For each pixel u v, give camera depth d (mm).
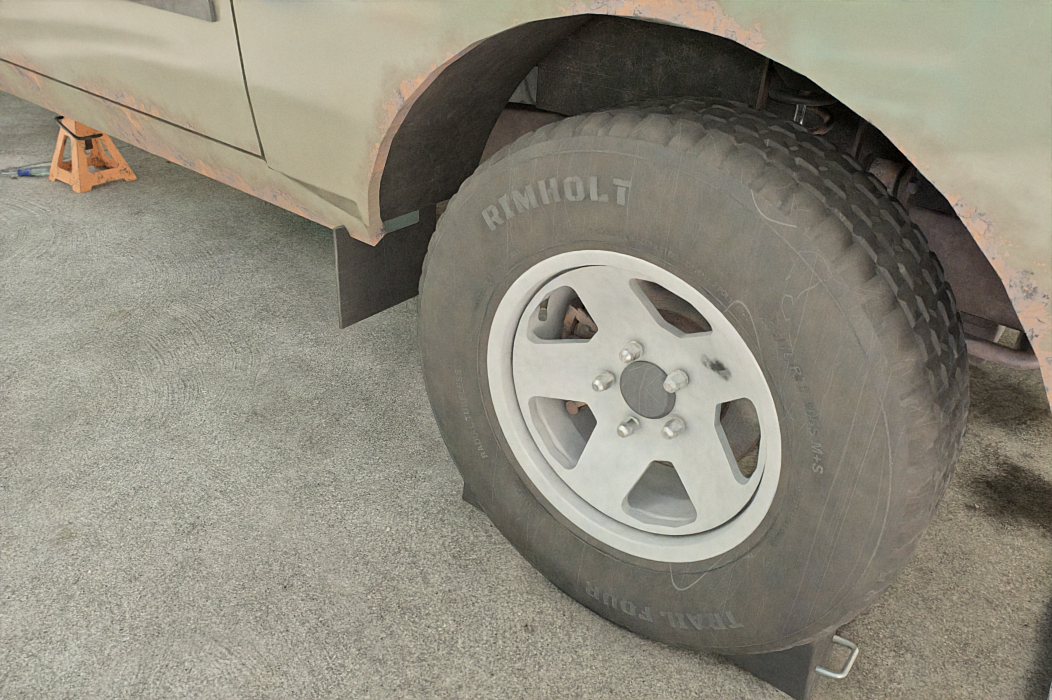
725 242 783
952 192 631
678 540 1016
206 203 2406
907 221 846
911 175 1039
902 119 631
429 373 1152
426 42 902
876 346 740
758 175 769
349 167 1092
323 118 1074
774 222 753
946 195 634
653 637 1071
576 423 1177
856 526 812
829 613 878
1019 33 563
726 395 931
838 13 630
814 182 780
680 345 969
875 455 773
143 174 2584
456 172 1270
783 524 876
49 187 2436
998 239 625
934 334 790
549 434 1138
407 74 942
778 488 871
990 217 621
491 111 1213
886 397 749
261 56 1098
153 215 2302
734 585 948
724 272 801
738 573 940
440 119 1123
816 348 766
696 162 784
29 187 2426
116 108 1442
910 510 785
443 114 1116
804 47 654
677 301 1012
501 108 1228
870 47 624
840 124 1092
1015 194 604
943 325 809
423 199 1244
